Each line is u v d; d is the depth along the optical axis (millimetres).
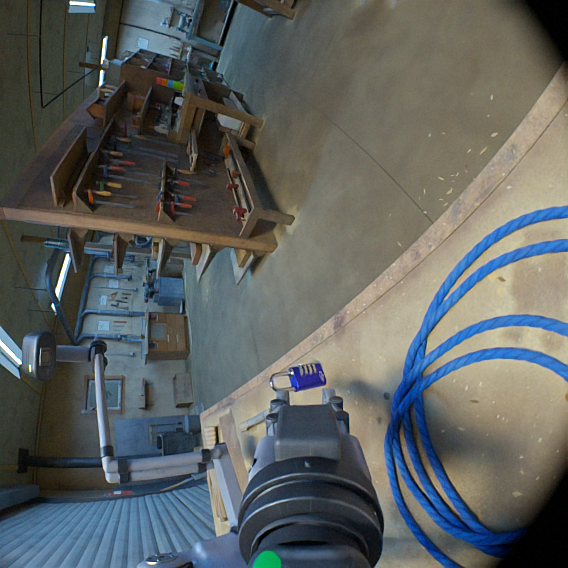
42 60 2199
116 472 314
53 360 378
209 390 3298
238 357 2486
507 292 118
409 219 934
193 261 2160
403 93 932
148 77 2647
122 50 4491
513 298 114
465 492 112
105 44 3717
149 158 2006
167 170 1942
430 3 704
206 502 1670
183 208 1744
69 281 4972
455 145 726
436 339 166
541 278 97
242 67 3192
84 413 3583
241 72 3212
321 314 1425
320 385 275
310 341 317
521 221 106
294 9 1875
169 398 4382
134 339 4619
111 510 1633
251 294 2337
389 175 1041
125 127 1966
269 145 2228
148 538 990
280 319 1836
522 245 109
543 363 85
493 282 128
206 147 2619
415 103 878
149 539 975
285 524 90
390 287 215
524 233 108
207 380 3418
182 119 2214
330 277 1383
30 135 2467
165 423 4038
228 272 2971
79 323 4410
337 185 1373
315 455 90
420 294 184
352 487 75
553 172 87
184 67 3529
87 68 3901
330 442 89
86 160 1662
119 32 4172
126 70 2511
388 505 168
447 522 109
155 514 1446
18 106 2014
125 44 4408
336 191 1379
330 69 1428
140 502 1915
